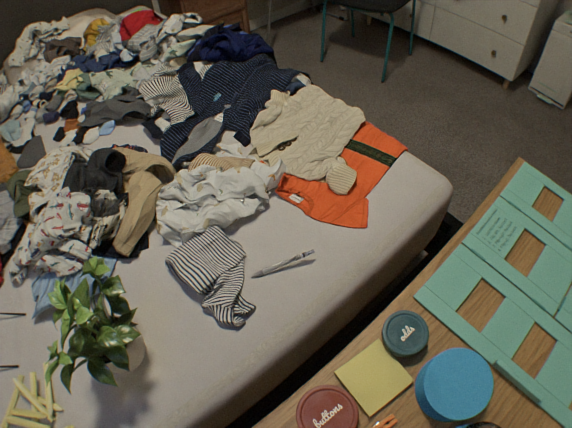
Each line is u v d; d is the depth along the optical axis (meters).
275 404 0.748
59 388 0.569
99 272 0.490
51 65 1.274
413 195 0.808
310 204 0.803
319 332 0.702
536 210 0.563
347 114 0.968
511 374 0.392
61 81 1.199
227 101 1.054
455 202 1.498
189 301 0.684
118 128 1.043
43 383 0.573
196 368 0.601
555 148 1.672
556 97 1.839
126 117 1.075
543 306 0.453
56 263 0.692
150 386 0.580
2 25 1.354
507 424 0.369
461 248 0.532
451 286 0.495
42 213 0.732
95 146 1.001
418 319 0.451
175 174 0.815
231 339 0.634
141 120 1.056
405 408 0.403
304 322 0.656
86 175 0.800
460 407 0.359
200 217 0.752
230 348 0.623
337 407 0.388
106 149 0.803
